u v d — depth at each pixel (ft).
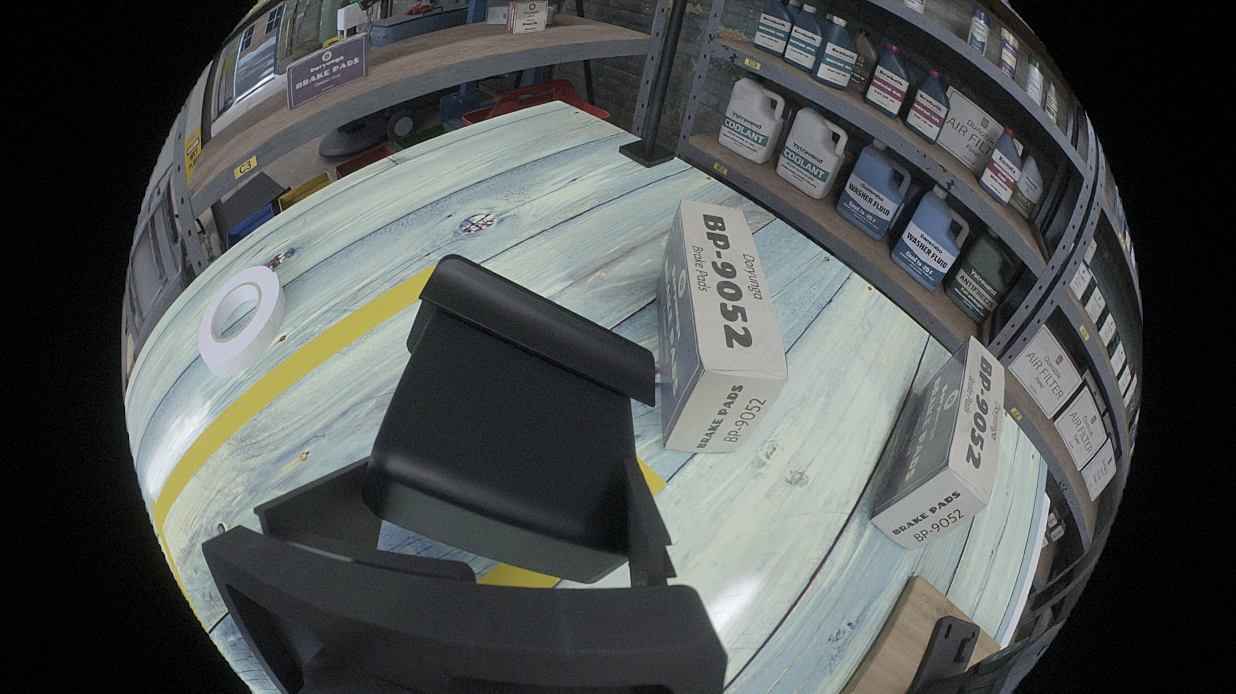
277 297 1.098
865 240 3.912
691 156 4.551
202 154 1.471
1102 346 1.917
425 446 0.375
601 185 1.824
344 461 0.931
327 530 0.307
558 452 0.475
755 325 0.955
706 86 5.432
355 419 1.008
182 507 0.605
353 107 1.836
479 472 0.394
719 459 1.126
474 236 1.507
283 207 2.524
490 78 7.850
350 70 1.870
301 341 1.111
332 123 1.794
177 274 2.277
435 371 0.448
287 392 0.998
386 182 1.667
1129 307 1.642
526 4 2.577
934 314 3.416
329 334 1.148
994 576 0.932
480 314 0.543
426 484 0.356
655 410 1.189
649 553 0.263
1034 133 2.407
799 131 3.879
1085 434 2.406
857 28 3.450
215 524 0.662
